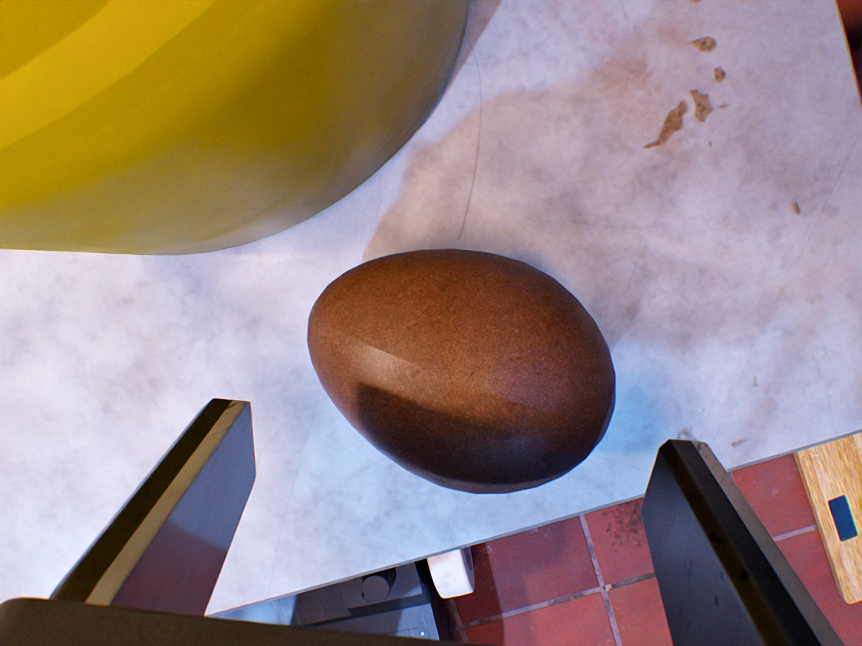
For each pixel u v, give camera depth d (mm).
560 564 1053
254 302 189
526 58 179
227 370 192
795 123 179
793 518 1032
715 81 178
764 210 182
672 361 188
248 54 75
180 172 93
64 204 85
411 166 183
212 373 192
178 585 94
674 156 181
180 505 92
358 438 193
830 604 1047
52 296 191
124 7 62
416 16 110
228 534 116
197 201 111
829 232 182
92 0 61
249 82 80
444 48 147
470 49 179
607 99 180
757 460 191
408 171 184
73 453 197
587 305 186
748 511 100
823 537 1013
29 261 190
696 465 112
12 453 198
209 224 133
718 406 189
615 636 1066
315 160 128
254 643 58
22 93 65
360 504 196
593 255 185
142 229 116
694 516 102
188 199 108
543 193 183
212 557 108
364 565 198
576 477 193
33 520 200
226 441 111
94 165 78
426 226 185
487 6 178
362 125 130
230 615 876
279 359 191
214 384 193
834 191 180
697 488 106
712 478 109
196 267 189
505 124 181
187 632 58
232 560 199
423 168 183
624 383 189
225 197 117
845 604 1046
